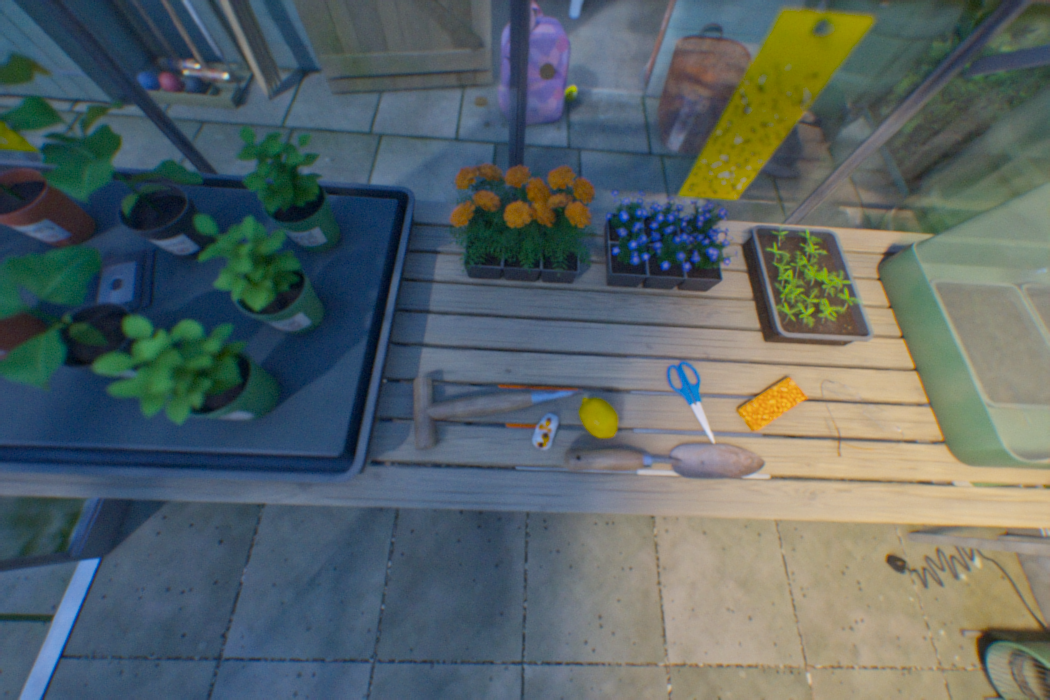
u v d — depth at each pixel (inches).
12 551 44.72
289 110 76.79
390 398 23.12
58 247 23.00
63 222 21.90
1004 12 18.33
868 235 30.78
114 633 42.23
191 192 25.25
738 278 28.29
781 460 23.06
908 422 24.54
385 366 23.58
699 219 25.11
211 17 73.68
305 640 42.97
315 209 22.05
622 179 74.70
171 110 74.76
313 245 23.18
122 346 17.54
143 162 69.13
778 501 22.10
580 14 96.95
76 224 22.53
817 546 50.15
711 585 47.60
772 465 22.91
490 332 25.29
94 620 42.58
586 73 87.44
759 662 44.73
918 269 26.16
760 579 48.20
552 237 24.09
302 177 20.99
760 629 46.05
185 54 80.09
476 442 22.39
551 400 22.84
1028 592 49.47
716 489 22.15
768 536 50.28
